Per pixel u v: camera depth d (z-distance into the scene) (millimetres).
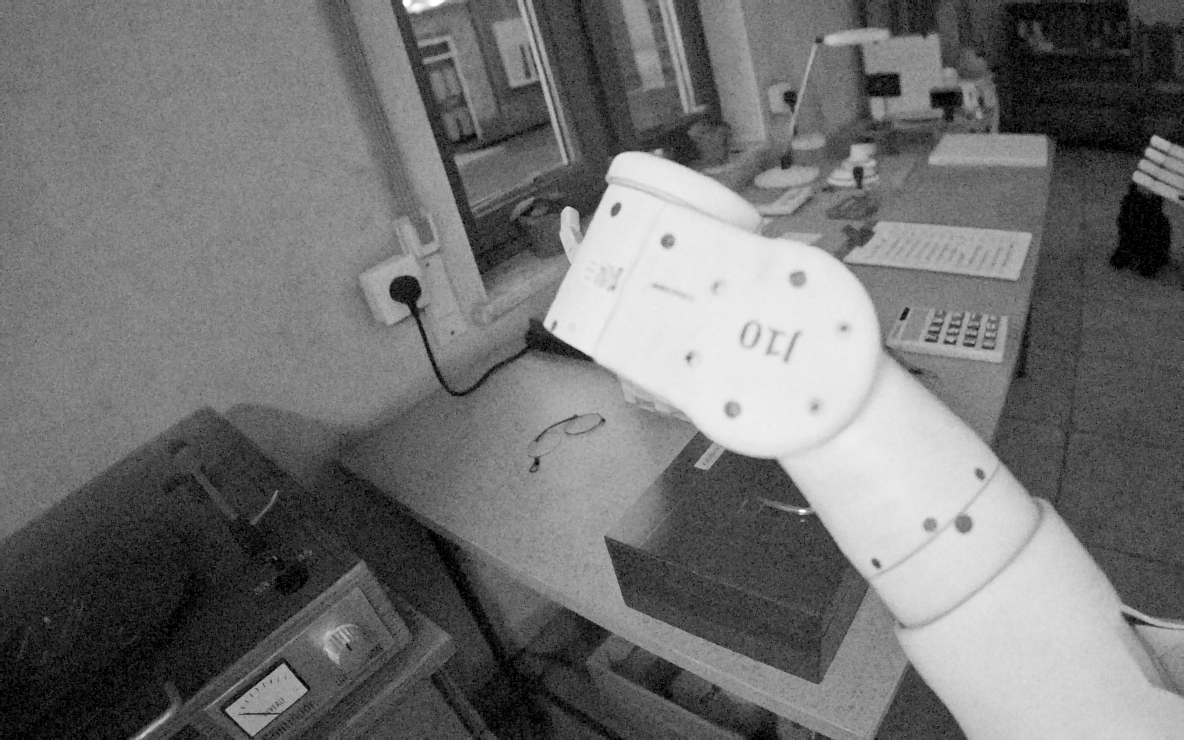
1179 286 1783
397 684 466
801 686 400
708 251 234
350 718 440
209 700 364
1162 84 2982
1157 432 1285
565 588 552
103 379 641
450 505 709
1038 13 3269
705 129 1456
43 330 580
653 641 478
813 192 1376
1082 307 1890
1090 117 3220
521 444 782
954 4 2677
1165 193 577
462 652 1140
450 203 965
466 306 1023
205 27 644
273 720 397
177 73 635
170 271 682
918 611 208
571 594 544
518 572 594
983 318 708
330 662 431
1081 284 2022
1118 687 150
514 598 1220
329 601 427
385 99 848
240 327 760
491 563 634
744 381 224
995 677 181
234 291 746
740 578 401
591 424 779
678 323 238
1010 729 174
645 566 459
